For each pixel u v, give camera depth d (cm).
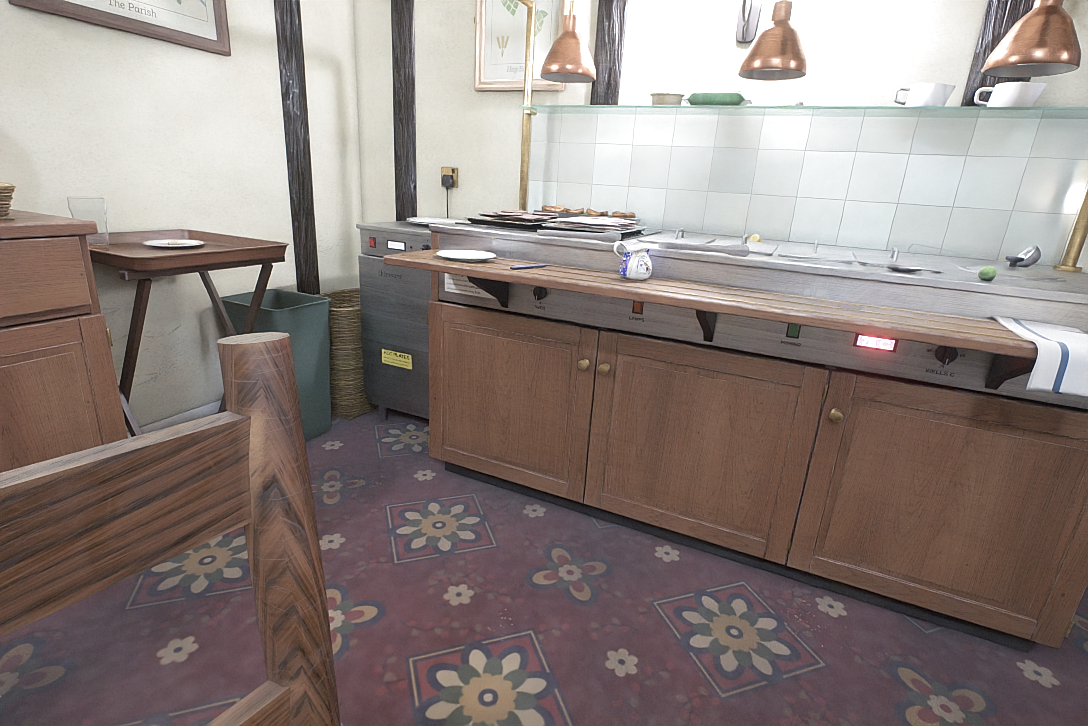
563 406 168.7
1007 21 155.1
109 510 20.3
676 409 153.4
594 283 131.8
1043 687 128.2
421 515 177.9
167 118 184.3
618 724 113.0
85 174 166.6
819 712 118.5
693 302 121.1
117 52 168.2
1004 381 121.4
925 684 127.0
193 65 188.6
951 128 166.4
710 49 189.1
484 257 151.8
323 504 180.5
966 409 124.0
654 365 153.0
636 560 163.0
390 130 252.2
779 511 148.3
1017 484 123.5
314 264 249.6
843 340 132.9
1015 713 121.1
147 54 175.5
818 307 119.8
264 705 26.4
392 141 253.3
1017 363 108.3
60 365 127.1
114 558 20.8
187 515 22.9
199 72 190.8
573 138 216.2
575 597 146.9
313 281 250.8
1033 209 163.2
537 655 128.2
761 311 115.5
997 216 167.1
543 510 184.8
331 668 29.1
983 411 122.7
